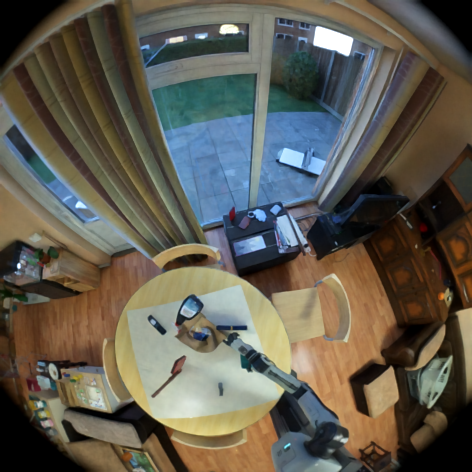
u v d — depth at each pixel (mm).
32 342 1106
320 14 402
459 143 673
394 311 1538
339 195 1896
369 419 886
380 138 1089
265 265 1760
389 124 943
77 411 547
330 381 1258
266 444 903
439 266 1098
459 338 668
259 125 1133
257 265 1660
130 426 598
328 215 1721
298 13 450
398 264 1478
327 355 1414
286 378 622
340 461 176
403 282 1407
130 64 401
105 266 1867
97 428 477
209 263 1942
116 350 837
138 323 946
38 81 199
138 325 939
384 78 745
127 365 795
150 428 771
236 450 863
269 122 3452
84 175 679
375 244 1817
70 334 1365
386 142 1166
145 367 801
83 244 1438
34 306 1421
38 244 1052
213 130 3271
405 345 1100
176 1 281
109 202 918
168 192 1062
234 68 733
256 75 812
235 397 739
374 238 1819
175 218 1190
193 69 680
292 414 657
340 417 995
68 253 1316
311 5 350
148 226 1229
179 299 1050
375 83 848
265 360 651
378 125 1015
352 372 1274
